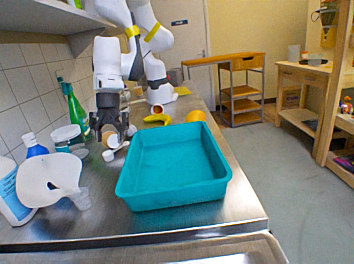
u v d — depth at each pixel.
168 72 1.466
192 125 0.625
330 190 1.434
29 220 0.402
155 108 0.936
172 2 2.735
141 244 0.350
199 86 3.296
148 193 0.348
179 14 2.809
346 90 1.782
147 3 0.842
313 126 1.890
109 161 0.593
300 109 2.438
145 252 0.304
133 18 0.660
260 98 3.409
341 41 1.261
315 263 0.988
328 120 1.526
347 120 1.370
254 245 0.288
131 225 0.359
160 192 0.349
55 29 0.689
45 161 0.454
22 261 0.311
